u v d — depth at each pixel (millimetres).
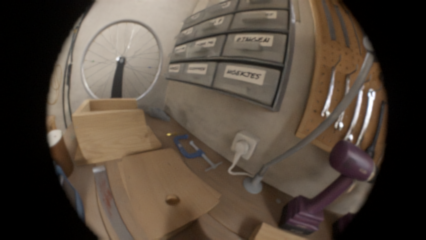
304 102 201
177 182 171
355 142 82
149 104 578
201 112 430
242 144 252
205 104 413
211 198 156
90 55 157
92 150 109
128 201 100
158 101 624
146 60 445
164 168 193
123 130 182
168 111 628
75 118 64
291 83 218
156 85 568
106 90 320
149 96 558
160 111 506
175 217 98
